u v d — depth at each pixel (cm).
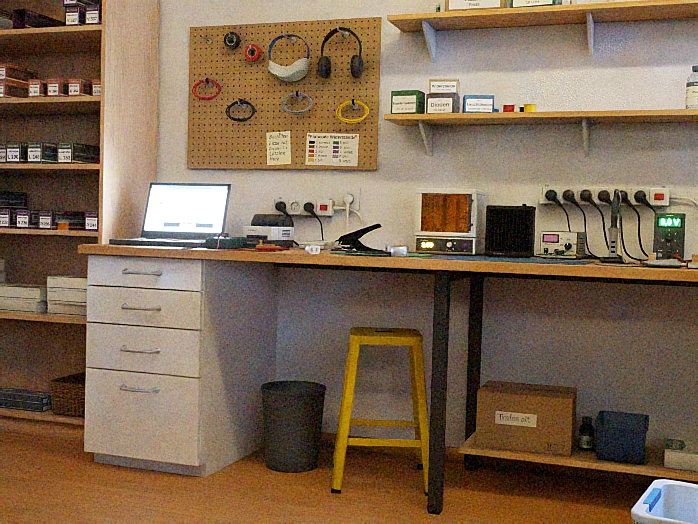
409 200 324.0
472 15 293.9
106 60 323.4
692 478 259.8
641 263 268.4
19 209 338.1
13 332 383.5
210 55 347.7
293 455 300.2
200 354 286.4
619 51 297.7
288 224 340.6
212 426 295.7
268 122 340.1
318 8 333.9
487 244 294.0
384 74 325.8
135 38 340.2
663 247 270.3
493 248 293.6
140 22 342.9
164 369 290.1
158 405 291.2
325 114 332.0
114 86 328.6
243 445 318.5
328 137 331.8
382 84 326.2
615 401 301.4
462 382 319.2
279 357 343.6
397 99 307.0
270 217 343.1
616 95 298.4
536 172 308.1
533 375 310.5
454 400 320.4
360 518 256.4
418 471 307.2
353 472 303.6
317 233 336.7
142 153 347.8
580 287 304.2
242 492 277.8
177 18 354.5
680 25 291.0
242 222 347.3
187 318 286.6
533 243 293.6
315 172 336.2
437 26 311.1
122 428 296.2
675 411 294.9
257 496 274.2
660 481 183.9
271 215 343.0
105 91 323.6
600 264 246.5
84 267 370.1
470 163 315.9
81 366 372.1
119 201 334.5
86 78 367.1
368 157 326.7
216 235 290.4
